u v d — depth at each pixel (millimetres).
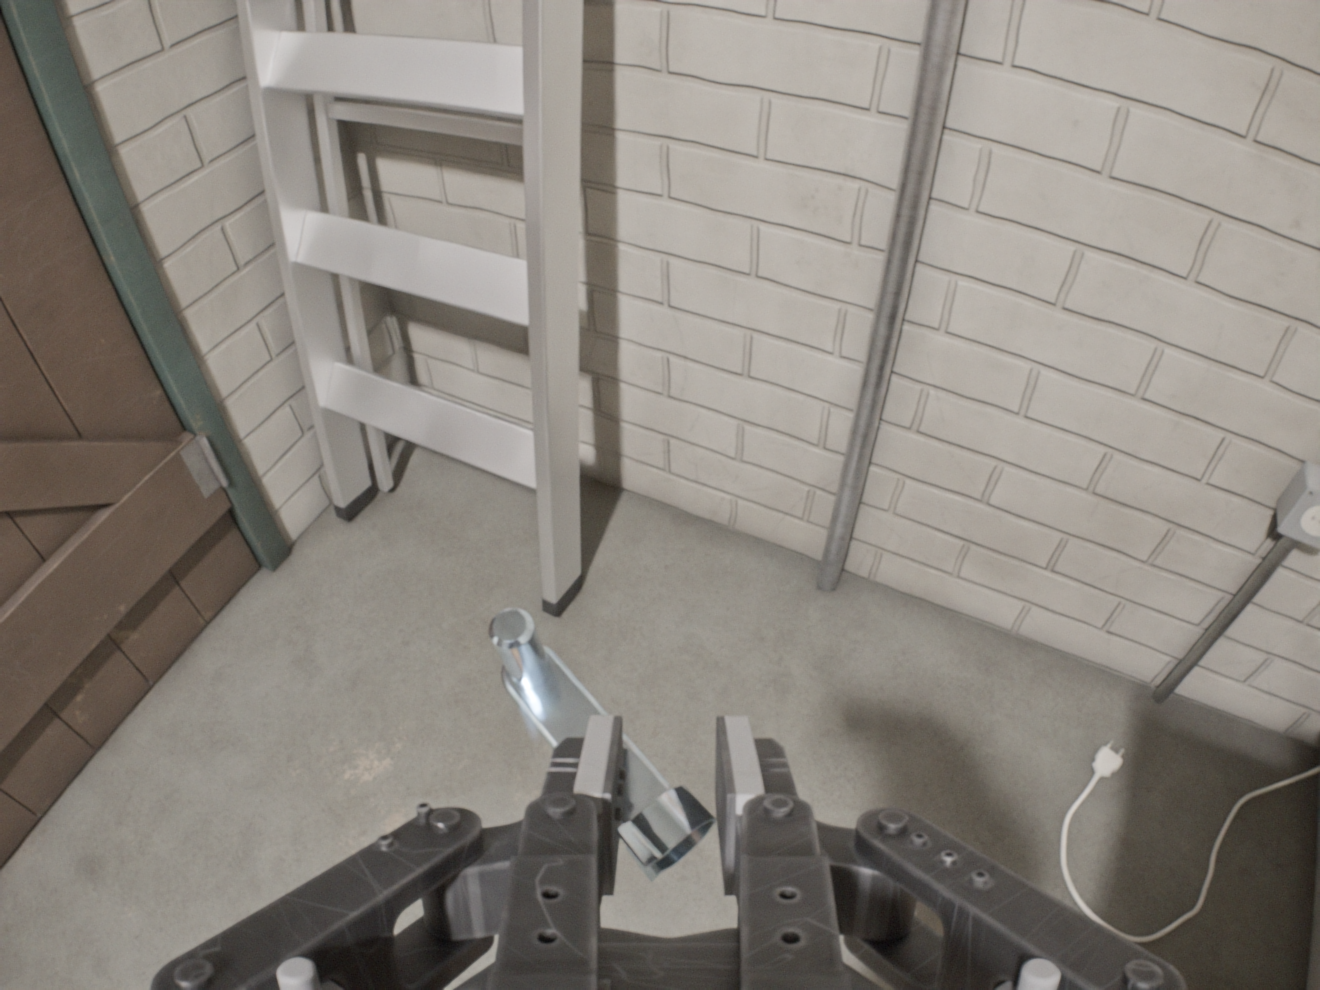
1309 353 667
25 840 891
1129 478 871
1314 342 658
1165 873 895
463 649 1123
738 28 723
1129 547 936
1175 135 606
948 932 107
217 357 981
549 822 127
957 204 754
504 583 1199
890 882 121
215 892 876
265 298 1021
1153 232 675
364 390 1096
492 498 1311
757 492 1183
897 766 1010
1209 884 880
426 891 113
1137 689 1075
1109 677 1089
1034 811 962
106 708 982
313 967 90
